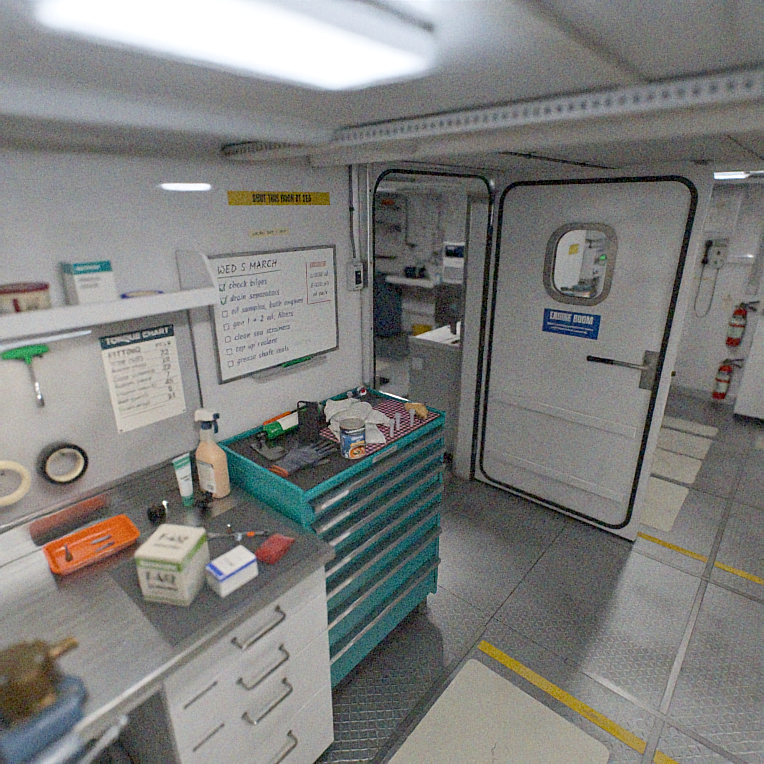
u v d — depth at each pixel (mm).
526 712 1779
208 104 869
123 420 1397
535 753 1647
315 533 1482
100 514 1410
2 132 1062
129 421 1410
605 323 2456
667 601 2273
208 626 1064
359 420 1610
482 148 1274
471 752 1651
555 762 1620
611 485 2659
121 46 551
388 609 1860
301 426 1700
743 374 4043
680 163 2254
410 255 6409
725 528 2778
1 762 806
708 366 4502
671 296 2223
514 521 2853
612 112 763
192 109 888
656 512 2923
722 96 671
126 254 1320
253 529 1376
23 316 1007
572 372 2638
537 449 2907
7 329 991
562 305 2578
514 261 2692
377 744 1679
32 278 1172
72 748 748
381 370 5467
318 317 1896
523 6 435
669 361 2308
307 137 1110
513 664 1965
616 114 777
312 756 1536
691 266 2150
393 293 6555
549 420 2804
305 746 1494
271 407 1830
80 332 1122
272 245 1670
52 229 1180
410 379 3582
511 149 1233
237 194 1527
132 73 663
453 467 3342
